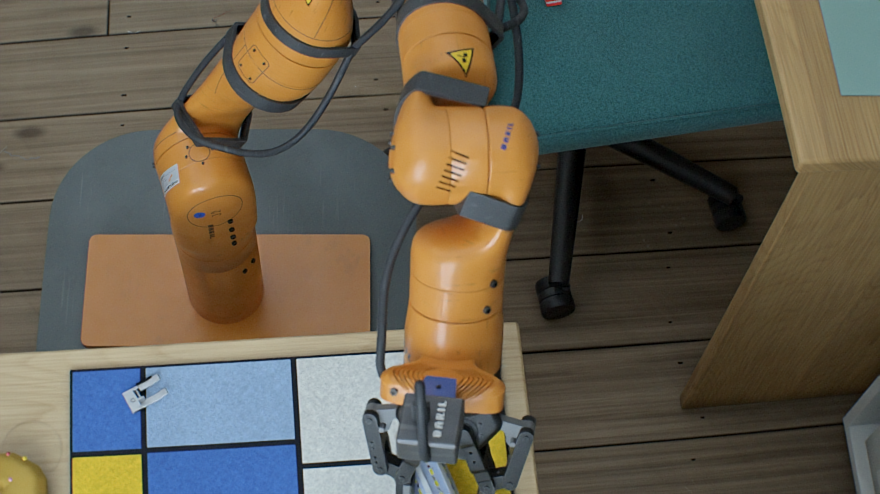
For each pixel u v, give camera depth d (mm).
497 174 1023
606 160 2238
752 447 2042
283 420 1253
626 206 2204
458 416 1010
